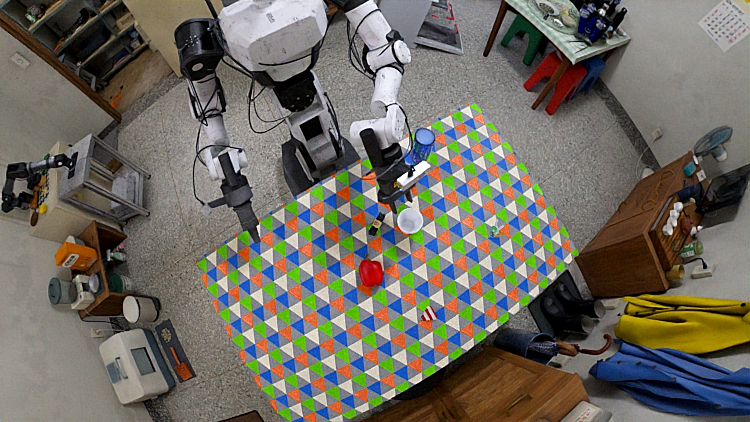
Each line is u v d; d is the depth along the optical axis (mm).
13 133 995
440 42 2134
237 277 944
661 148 1786
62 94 1346
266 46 612
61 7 1243
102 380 1114
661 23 1176
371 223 995
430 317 899
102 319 1431
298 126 1032
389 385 851
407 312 918
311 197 1019
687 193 977
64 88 1326
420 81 2130
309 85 948
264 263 958
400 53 735
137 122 2099
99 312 1368
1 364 552
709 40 911
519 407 736
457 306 921
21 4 1070
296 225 993
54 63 1124
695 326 570
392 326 906
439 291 935
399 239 981
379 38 734
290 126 1014
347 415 819
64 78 1268
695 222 1058
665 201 1094
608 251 1382
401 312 918
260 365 863
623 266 1281
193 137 2021
